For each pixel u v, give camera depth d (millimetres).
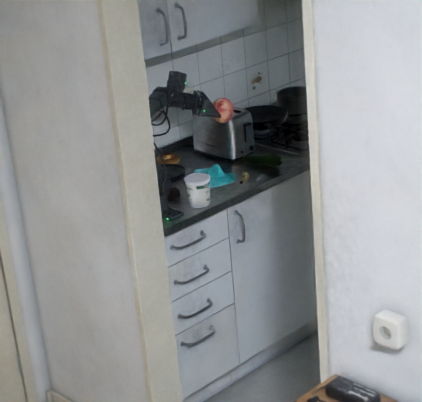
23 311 4147
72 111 3514
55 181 3751
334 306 2874
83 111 3465
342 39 2527
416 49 2374
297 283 4454
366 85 2520
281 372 4440
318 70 2620
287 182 4247
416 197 2523
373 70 2488
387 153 2544
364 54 2492
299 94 4827
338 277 2822
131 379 3828
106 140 3423
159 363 3726
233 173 4206
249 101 4805
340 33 2525
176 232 3849
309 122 2688
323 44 2578
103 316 3824
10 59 3696
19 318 4126
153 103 3711
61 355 4174
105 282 3732
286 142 4403
